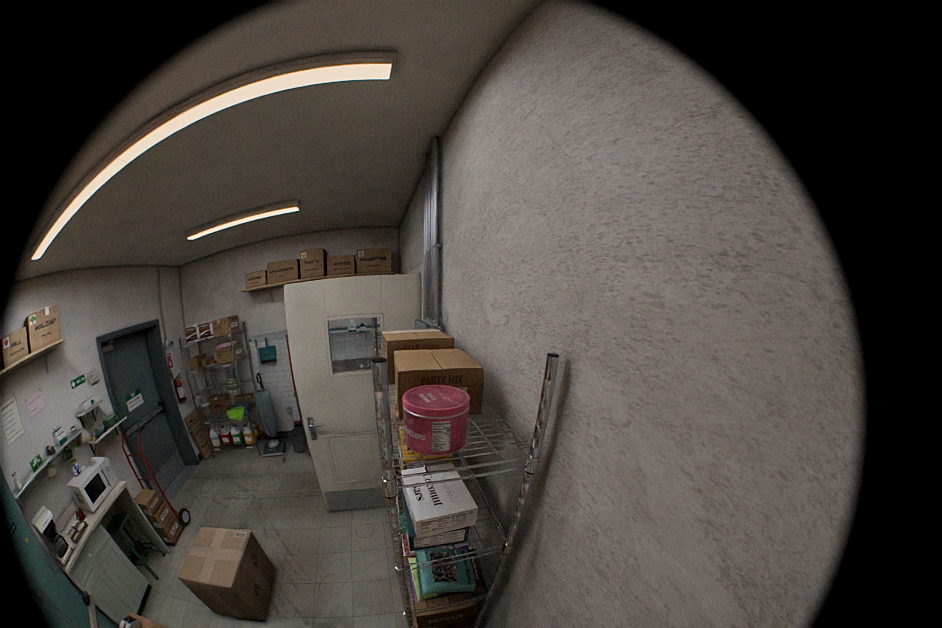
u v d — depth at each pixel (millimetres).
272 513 2272
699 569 174
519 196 492
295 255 2675
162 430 2318
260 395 3010
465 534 682
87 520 605
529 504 646
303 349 1726
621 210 249
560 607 476
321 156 975
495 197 600
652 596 241
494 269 705
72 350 658
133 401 1761
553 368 457
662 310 241
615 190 241
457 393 593
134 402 1779
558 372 499
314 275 2652
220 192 979
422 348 949
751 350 122
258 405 3006
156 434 2183
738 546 124
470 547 1086
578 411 450
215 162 633
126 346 1579
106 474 933
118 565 752
